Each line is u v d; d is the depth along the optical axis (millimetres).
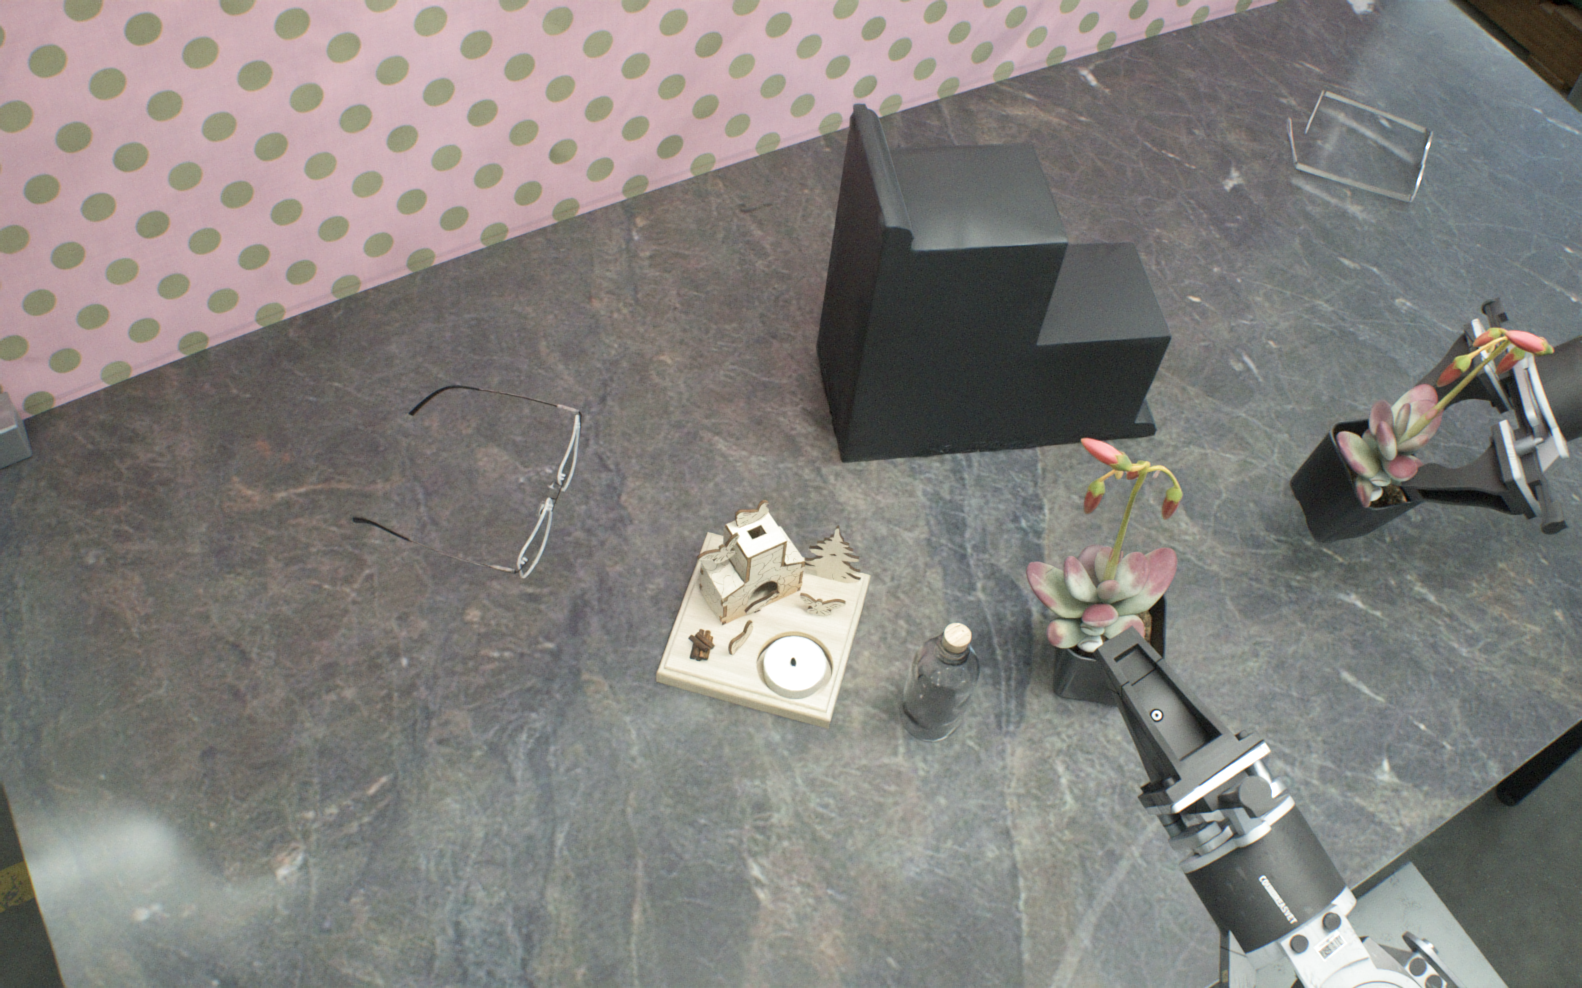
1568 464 1070
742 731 885
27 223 857
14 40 759
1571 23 2610
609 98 1052
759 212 1147
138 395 994
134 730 846
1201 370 1090
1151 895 843
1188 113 1272
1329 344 1119
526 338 1052
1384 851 869
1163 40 1335
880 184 837
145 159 873
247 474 963
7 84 777
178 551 923
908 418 977
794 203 1156
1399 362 1116
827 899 827
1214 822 578
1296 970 555
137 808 818
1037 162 890
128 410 985
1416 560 1003
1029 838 859
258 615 901
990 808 869
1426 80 1347
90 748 836
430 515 957
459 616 914
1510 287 1182
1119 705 632
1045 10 1229
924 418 980
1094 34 1290
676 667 890
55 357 949
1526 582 1000
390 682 883
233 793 830
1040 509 1001
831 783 870
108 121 837
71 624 884
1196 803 589
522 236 1111
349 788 840
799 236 1135
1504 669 955
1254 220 1196
